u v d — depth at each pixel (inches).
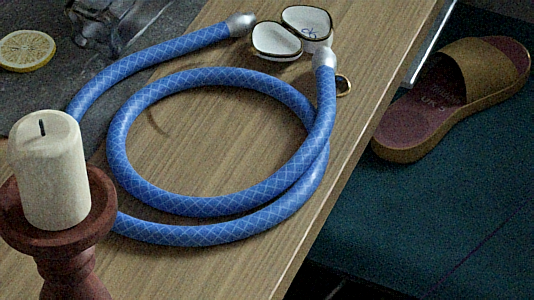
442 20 56.95
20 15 50.89
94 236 30.53
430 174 60.14
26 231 30.81
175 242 42.05
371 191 59.47
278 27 49.29
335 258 58.11
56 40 49.75
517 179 59.79
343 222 58.18
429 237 57.44
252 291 41.07
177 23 50.28
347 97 47.29
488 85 62.20
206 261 41.98
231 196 42.98
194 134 46.11
